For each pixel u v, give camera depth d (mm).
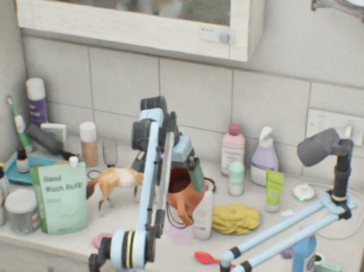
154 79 2222
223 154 2210
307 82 2077
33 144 2380
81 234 2054
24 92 2350
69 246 2017
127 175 2064
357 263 1964
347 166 1577
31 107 2327
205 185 1945
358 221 2092
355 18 1950
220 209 2087
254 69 2115
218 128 2244
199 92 2199
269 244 2021
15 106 2312
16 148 2221
